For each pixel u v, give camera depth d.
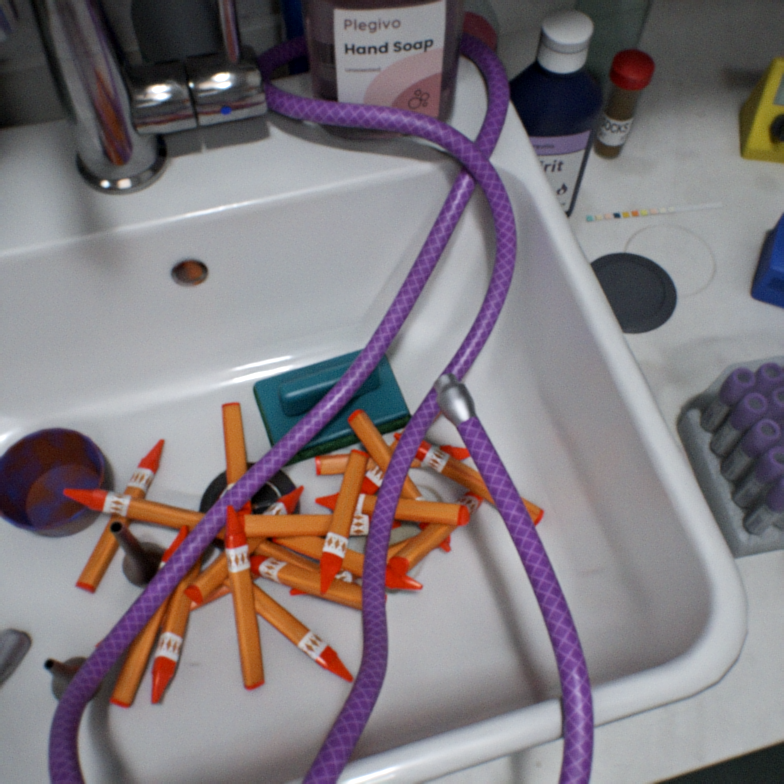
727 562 0.411
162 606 0.493
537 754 0.509
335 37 0.460
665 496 0.435
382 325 0.531
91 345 0.552
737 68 0.780
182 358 0.575
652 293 0.661
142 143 0.492
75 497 0.503
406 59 0.475
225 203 0.506
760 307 0.660
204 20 0.587
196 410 0.577
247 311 0.567
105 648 0.452
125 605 0.517
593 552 0.504
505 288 0.533
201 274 0.535
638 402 0.449
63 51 0.430
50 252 0.494
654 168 0.723
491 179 0.505
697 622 0.410
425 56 0.477
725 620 0.398
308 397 0.541
